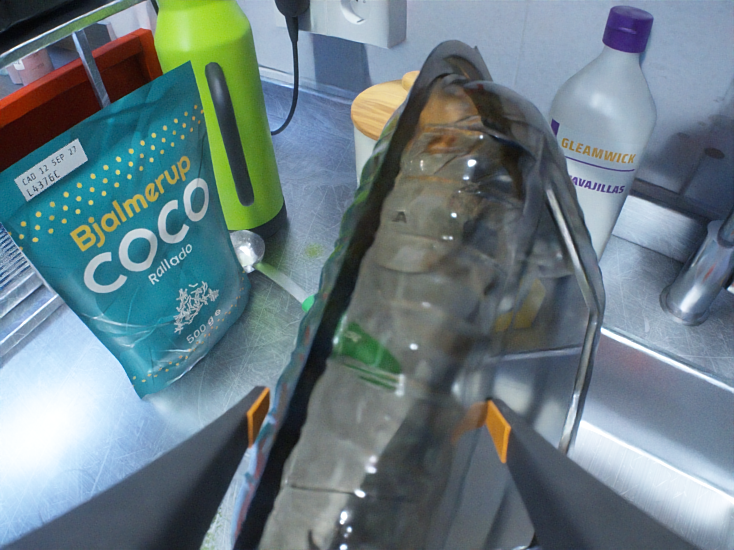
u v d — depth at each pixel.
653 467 0.505
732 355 0.416
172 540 0.074
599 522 0.076
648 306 0.461
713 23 0.349
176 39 0.369
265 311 0.476
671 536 0.071
